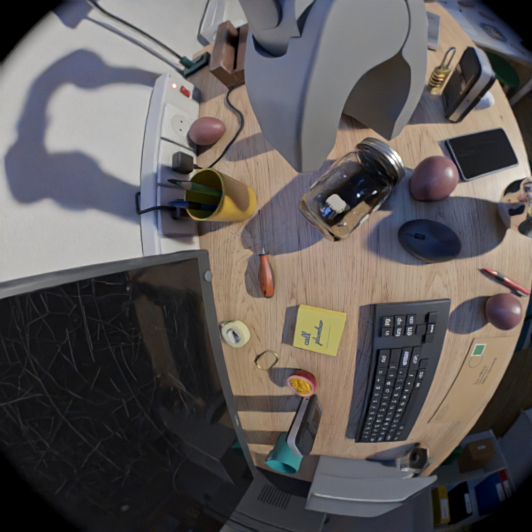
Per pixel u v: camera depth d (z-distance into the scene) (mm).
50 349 53
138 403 102
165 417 121
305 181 272
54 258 162
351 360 283
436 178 155
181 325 159
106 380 84
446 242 180
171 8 178
